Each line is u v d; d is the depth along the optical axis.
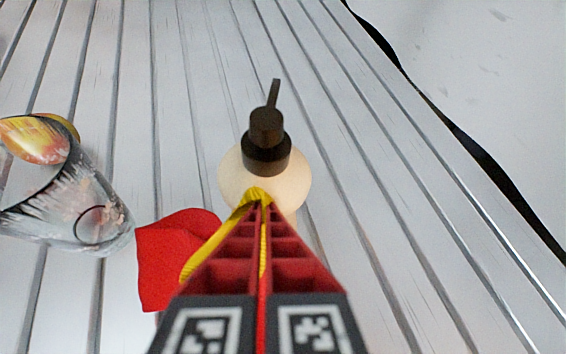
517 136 0.326
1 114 0.336
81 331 0.215
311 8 0.567
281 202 0.157
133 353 0.210
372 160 0.342
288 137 0.150
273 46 0.490
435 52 0.391
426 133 0.378
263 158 0.140
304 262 0.074
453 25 0.356
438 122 0.394
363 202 0.305
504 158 0.347
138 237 0.246
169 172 0.307
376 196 0.311
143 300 0.221
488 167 1.555
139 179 0.299
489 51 0.323
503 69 0.315
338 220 0.290
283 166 0.149
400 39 0.475
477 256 0.279
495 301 0.263
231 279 0.075
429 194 0.322
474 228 0.298
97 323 0.229
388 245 0.278
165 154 0.321
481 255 0.280
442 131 0.384
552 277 0.273
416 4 0.426
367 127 0.376
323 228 0.283
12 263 0.240
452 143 0.371
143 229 0.251
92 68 0.400
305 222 0.298
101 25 0.467
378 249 0.275
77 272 0.240
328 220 0.289
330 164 0.338
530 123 0.309
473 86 0.353
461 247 0.291
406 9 0.451
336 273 0.258
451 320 0.242
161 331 0.050
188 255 0.252
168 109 0.364
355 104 0.402
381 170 0.334
